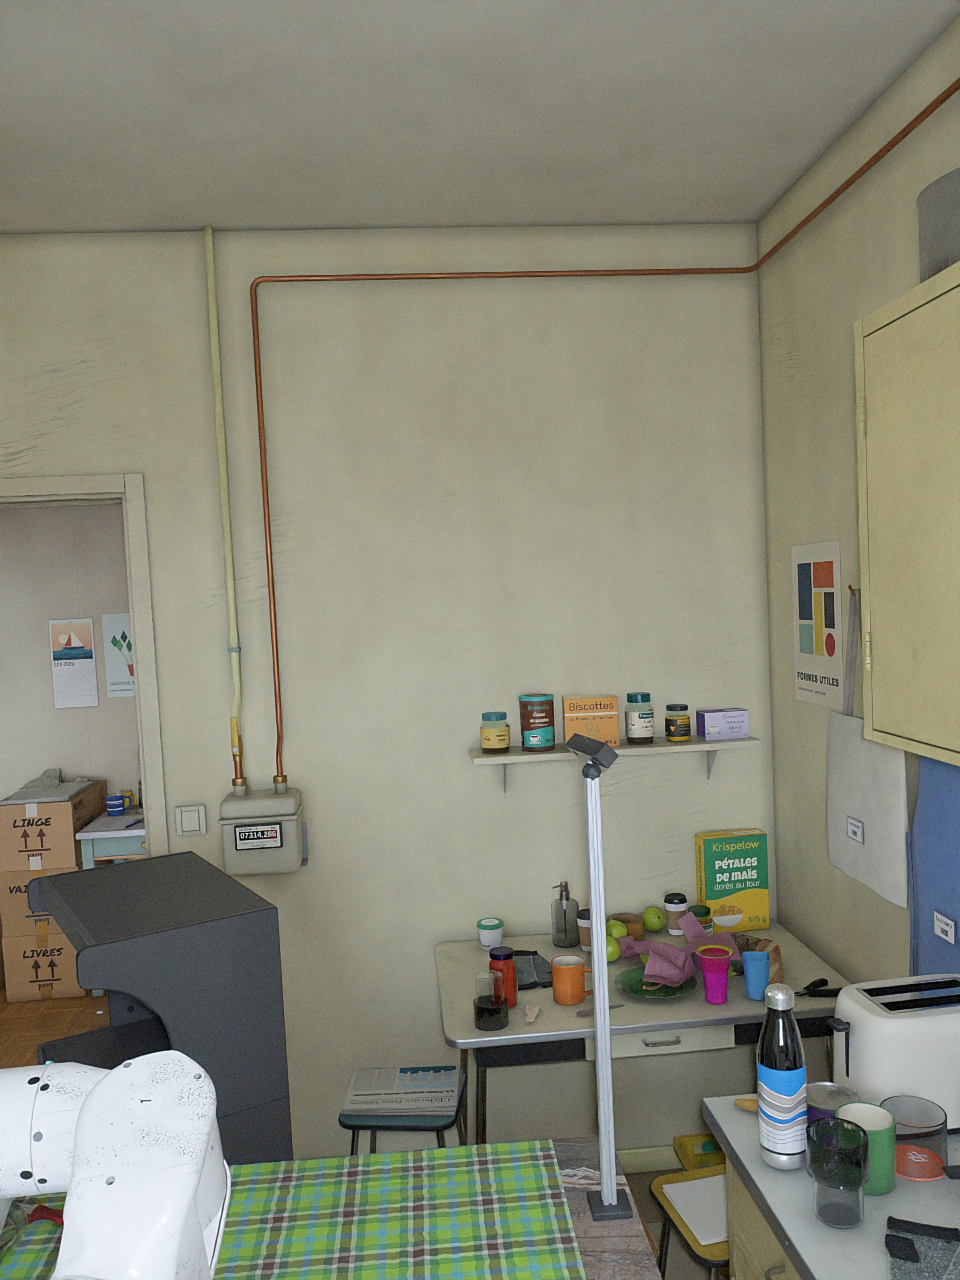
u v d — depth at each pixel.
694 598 2.923
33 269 2.698
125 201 2.510
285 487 2.794
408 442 2.819
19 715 5.033
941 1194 1.395
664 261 2.858
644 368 2.870
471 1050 2.938
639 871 2.955
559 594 2.884
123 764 5.096
